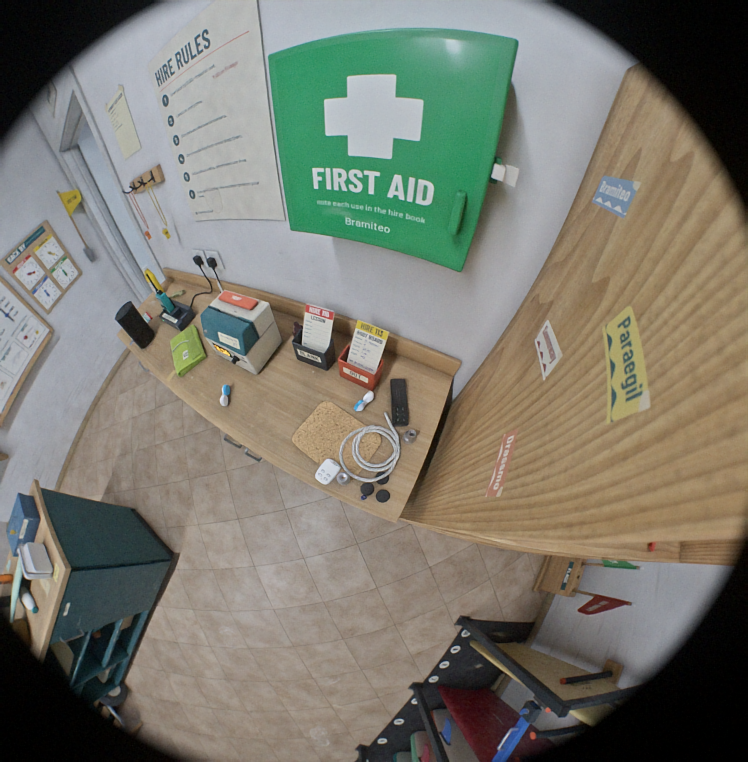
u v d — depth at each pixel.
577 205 0.176
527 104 0.107
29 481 0.629
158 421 1.520
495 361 0.482
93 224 0.871
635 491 0.057
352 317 0.706
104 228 0.900
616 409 0.100
